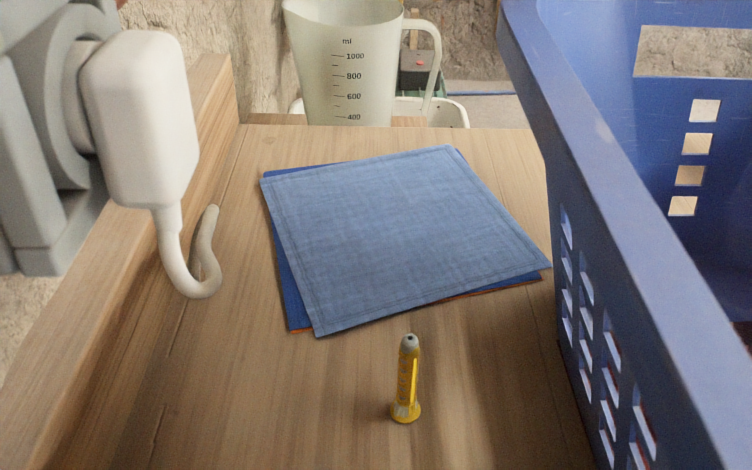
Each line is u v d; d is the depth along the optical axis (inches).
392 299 15.32
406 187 19.36
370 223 17.73
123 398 11.94
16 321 10.19
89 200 7.94
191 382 13.04
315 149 21.00
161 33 7.88
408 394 12.24
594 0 14.02
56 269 7.22
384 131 22.38
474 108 99.01
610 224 6.14
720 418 4.36
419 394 13.25
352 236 17.19
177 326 14.24
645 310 5.22
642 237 6.01
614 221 6.19
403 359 11.65
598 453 11.61
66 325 10.70
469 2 99.80
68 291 11.35
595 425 11.47
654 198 16.61
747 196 16.88
